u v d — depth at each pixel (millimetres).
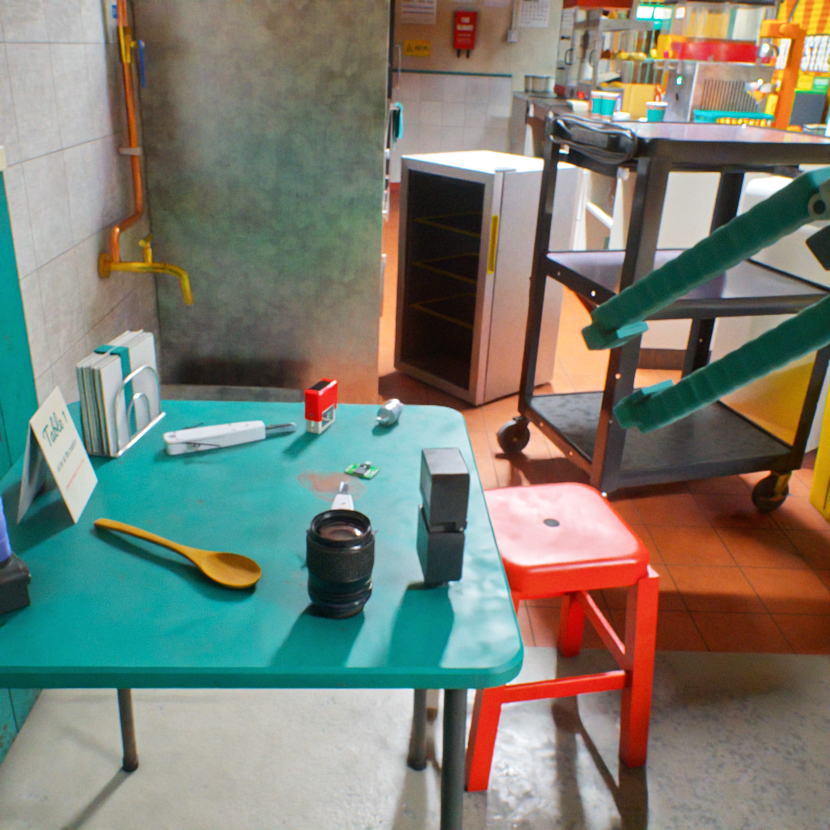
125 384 1093
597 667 1821
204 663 732
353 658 747
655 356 3556
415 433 1188
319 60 2174
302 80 2194
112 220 2026
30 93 1547
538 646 1877
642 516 2430
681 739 1639
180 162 2276
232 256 2386
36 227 1594
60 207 1706
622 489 2576
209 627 777
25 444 1561
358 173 2294
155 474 1043
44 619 777
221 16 2128
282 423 1199
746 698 1753
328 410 1193
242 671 729
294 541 917
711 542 2316
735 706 1730
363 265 2401
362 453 1122
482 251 2877
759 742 1641
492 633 787
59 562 861
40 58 1585
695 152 1914
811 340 582
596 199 4465
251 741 1585
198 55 2166
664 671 1819
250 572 849
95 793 1461
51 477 1024
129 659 732
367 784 1505
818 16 10484
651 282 702
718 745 1629
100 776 1495
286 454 1109
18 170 1509
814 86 10280
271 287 2425
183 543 904
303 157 2275
